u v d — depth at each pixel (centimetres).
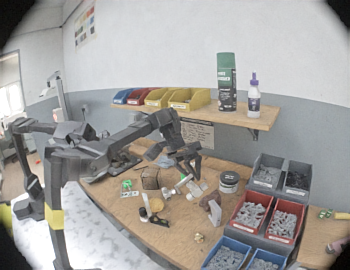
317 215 55.6
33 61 154.7
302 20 42.3
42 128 45.3
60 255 21.8
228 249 46.0
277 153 69.7
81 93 176.6
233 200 69.1
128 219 62.9
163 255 48.9
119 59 113.1
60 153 22.5
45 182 23.4
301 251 42.7
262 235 43.2
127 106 81.3
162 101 69.2
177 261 44.9
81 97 179.9
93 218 59.5
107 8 102.4
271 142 70.0
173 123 49.1
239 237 47.0
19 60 136.0
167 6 74.6
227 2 57.0
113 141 34.4
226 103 55.6
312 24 40.4
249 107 50.4
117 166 97.1
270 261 38.1
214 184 80.7
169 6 73.9
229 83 52.8
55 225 22.0
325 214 53.5
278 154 69.5
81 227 54.2
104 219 59.5
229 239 45.6
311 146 58.3
